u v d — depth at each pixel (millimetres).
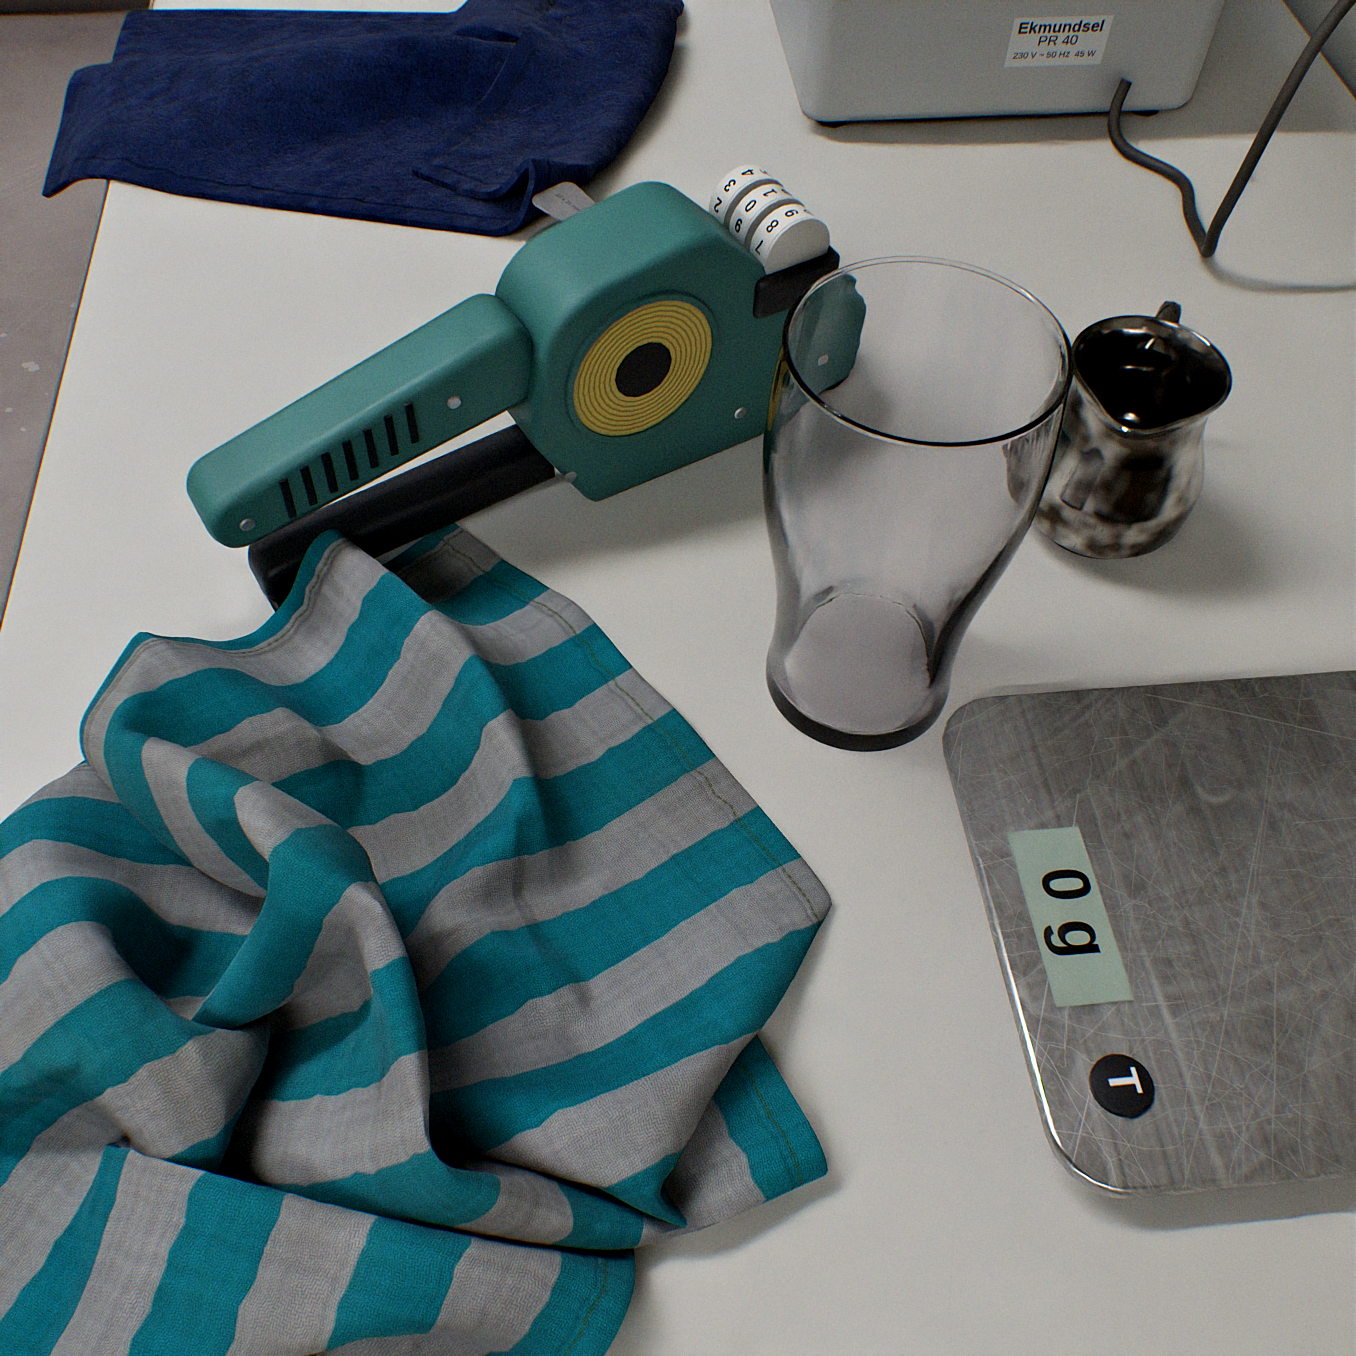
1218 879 434
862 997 426
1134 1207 390
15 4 2495
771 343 536
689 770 474
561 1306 349
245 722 450
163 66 701
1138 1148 382
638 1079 379
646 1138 367
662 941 427
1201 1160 381
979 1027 421
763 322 525
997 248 661
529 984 409
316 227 657
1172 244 666
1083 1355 366
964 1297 374
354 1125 368
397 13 771
